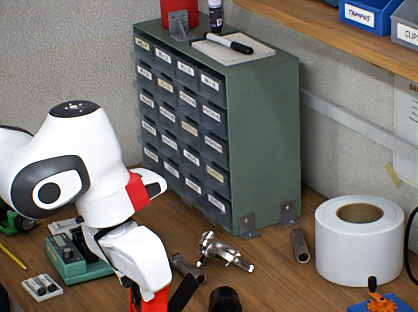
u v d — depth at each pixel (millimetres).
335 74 2113
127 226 1635
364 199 1991
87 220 1582
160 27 2246
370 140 2064
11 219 2145
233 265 2009
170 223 2171
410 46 1538
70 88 2316
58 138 1507
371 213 1977
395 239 1903
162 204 2248
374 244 1883
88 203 1562
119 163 1563
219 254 2001
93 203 1559
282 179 2118
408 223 1772
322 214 1946
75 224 2155
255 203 2105
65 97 2317
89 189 1546
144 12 2342
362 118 2061
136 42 2269
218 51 2068
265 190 2107
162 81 2204
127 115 2406
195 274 1940
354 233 1878
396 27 1556
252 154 2062
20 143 1546
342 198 2000
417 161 1926
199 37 2174
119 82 2369
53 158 1500
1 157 1536
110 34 2319
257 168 2079
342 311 1851
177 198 2270
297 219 2153
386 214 1933
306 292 1912
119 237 1596
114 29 2320
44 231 2167
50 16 2238
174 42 2154
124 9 2316
